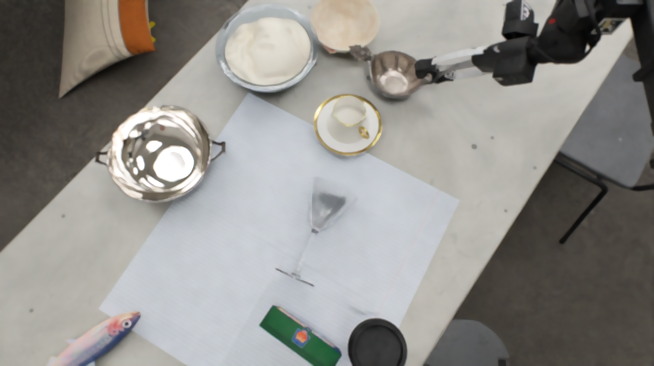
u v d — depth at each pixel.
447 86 0.910
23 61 1.784
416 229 0.815
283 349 0.751
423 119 0.886
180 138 0.866
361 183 0.843
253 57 0.834
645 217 1.582
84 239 0.811
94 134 1.684
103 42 1.583
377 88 0.851
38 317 0.768
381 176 0.848
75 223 0.820
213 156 0.861
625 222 1.576
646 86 0.530
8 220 1.579
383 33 0.950
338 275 0.789
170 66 1.777
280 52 0.822
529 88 0.908
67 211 0.827
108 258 0.800
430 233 0.813
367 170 0.852
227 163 0.856
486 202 0.832
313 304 0.774
